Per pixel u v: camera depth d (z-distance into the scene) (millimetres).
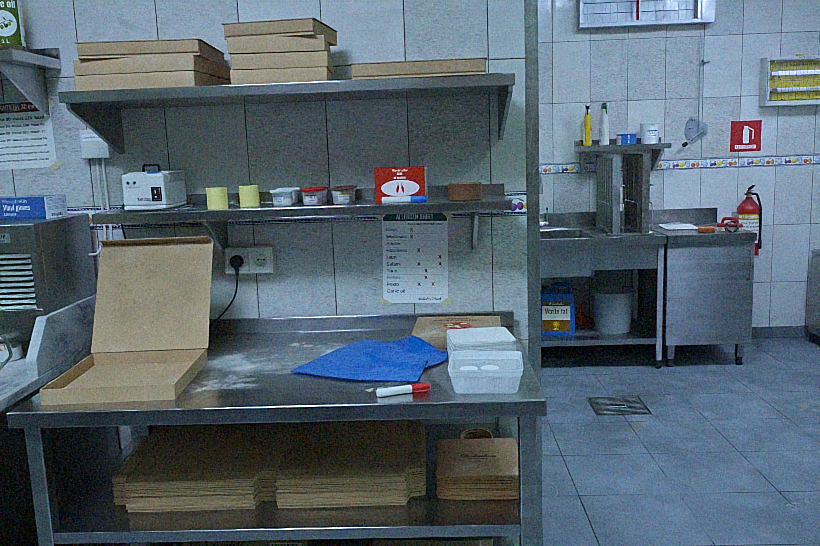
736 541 2730
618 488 3178
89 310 2347
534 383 1829
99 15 2334
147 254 2211
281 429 2246
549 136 5231
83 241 2343
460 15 2300
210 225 2248
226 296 2467
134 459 2064
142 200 2195
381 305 2455
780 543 2706
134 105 2218
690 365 4843
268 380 1932
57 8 2335
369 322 2419
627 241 4640
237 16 2322
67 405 1795
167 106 2320
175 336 2132
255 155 2389
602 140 5063
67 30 2344
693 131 5182
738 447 3549
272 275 2450
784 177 5226
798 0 5035
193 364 1980
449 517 1840
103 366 2108
